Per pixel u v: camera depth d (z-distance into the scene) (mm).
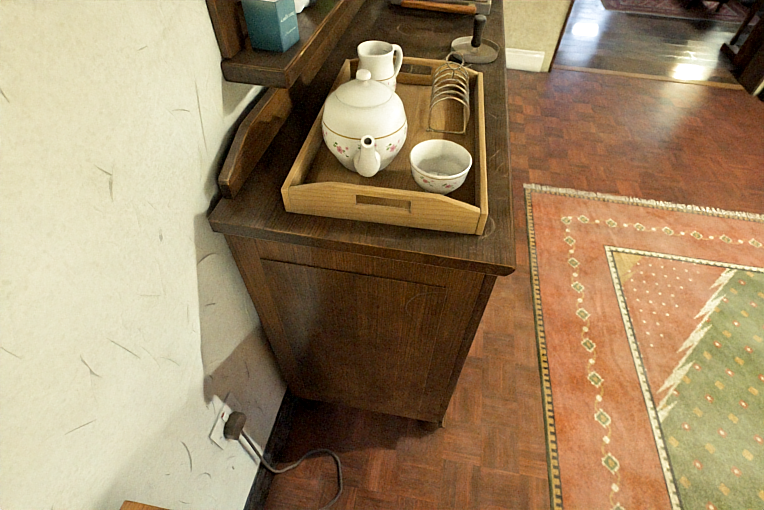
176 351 585
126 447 508
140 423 529
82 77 373
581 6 3918
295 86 781
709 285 1625
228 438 784
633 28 3572
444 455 1165
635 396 1302
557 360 1376
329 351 862
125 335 477
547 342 1421
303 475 1116
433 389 932
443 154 632
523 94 2660
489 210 615
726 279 1650
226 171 589
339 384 996
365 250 567
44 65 337
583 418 1248
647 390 1317
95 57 383
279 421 1104
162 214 511
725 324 1502
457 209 545
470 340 736
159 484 592
